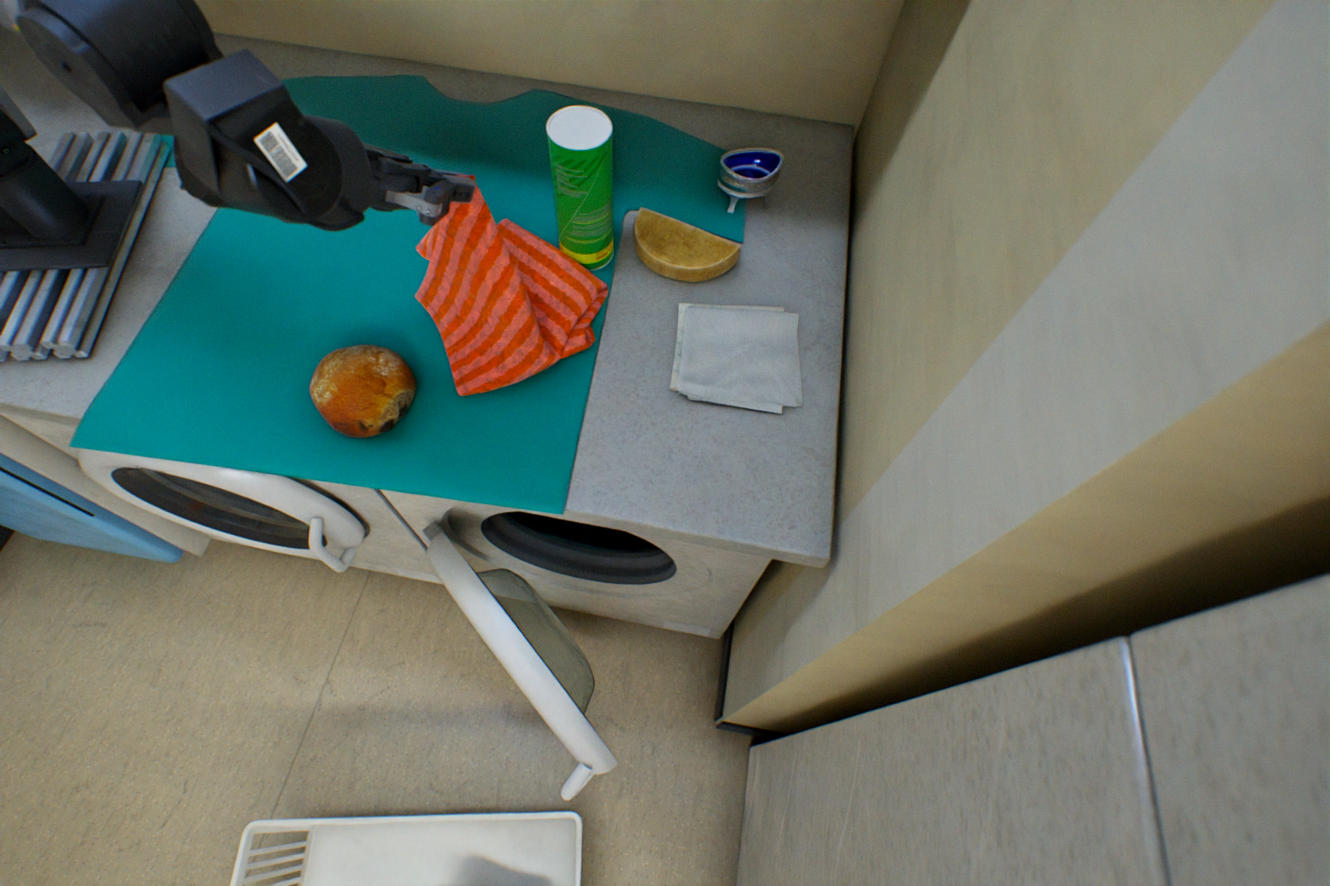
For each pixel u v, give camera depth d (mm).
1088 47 336
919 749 547
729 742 1371
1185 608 371
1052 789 368
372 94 950
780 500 663
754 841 1130
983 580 391
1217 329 217
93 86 354
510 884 1239
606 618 1488
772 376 725
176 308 755
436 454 673
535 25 917
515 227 810
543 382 720
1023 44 419
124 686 1389
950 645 526
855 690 766
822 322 775
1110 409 266
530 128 925
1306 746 233
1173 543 306
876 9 818
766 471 678
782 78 917
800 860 834
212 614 1467
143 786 1302
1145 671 315
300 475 657
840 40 858
